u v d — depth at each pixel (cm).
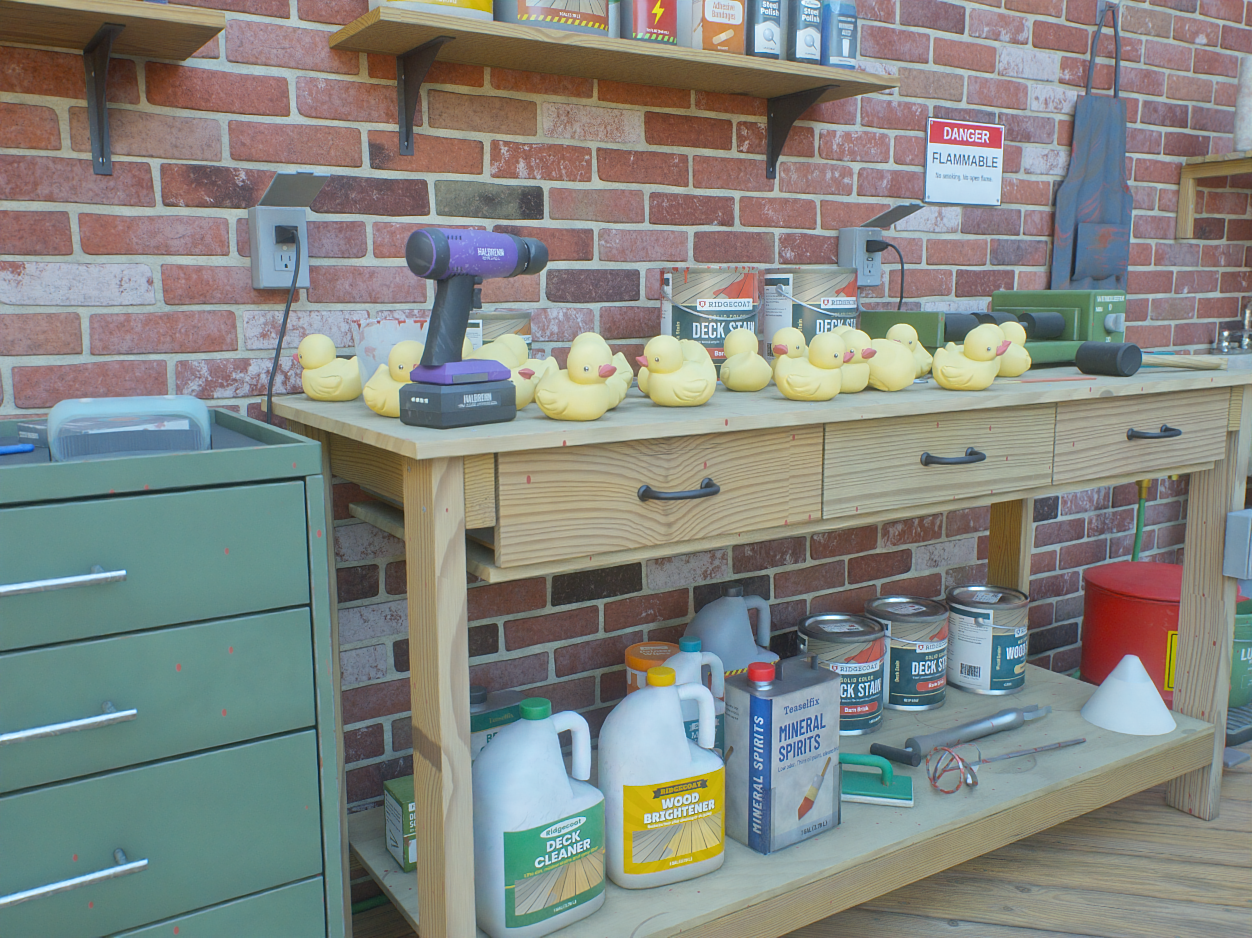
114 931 115.5
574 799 146.4
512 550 128.1
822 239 229.8
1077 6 262.0
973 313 229.9
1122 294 224.7
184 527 113.8
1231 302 313.3
